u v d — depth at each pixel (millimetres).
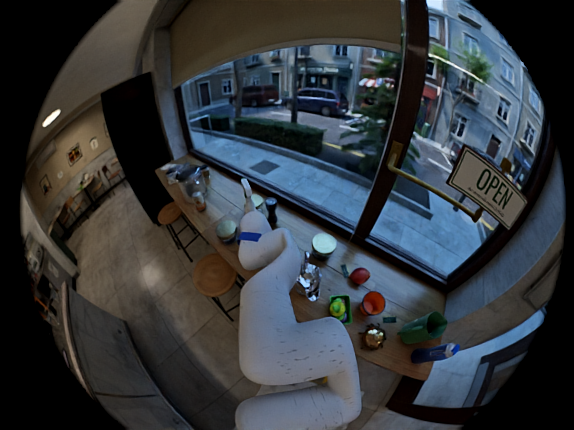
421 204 2211
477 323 247
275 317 175
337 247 756
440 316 329
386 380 691
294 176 2752
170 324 987
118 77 1156
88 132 1296
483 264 323
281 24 315
